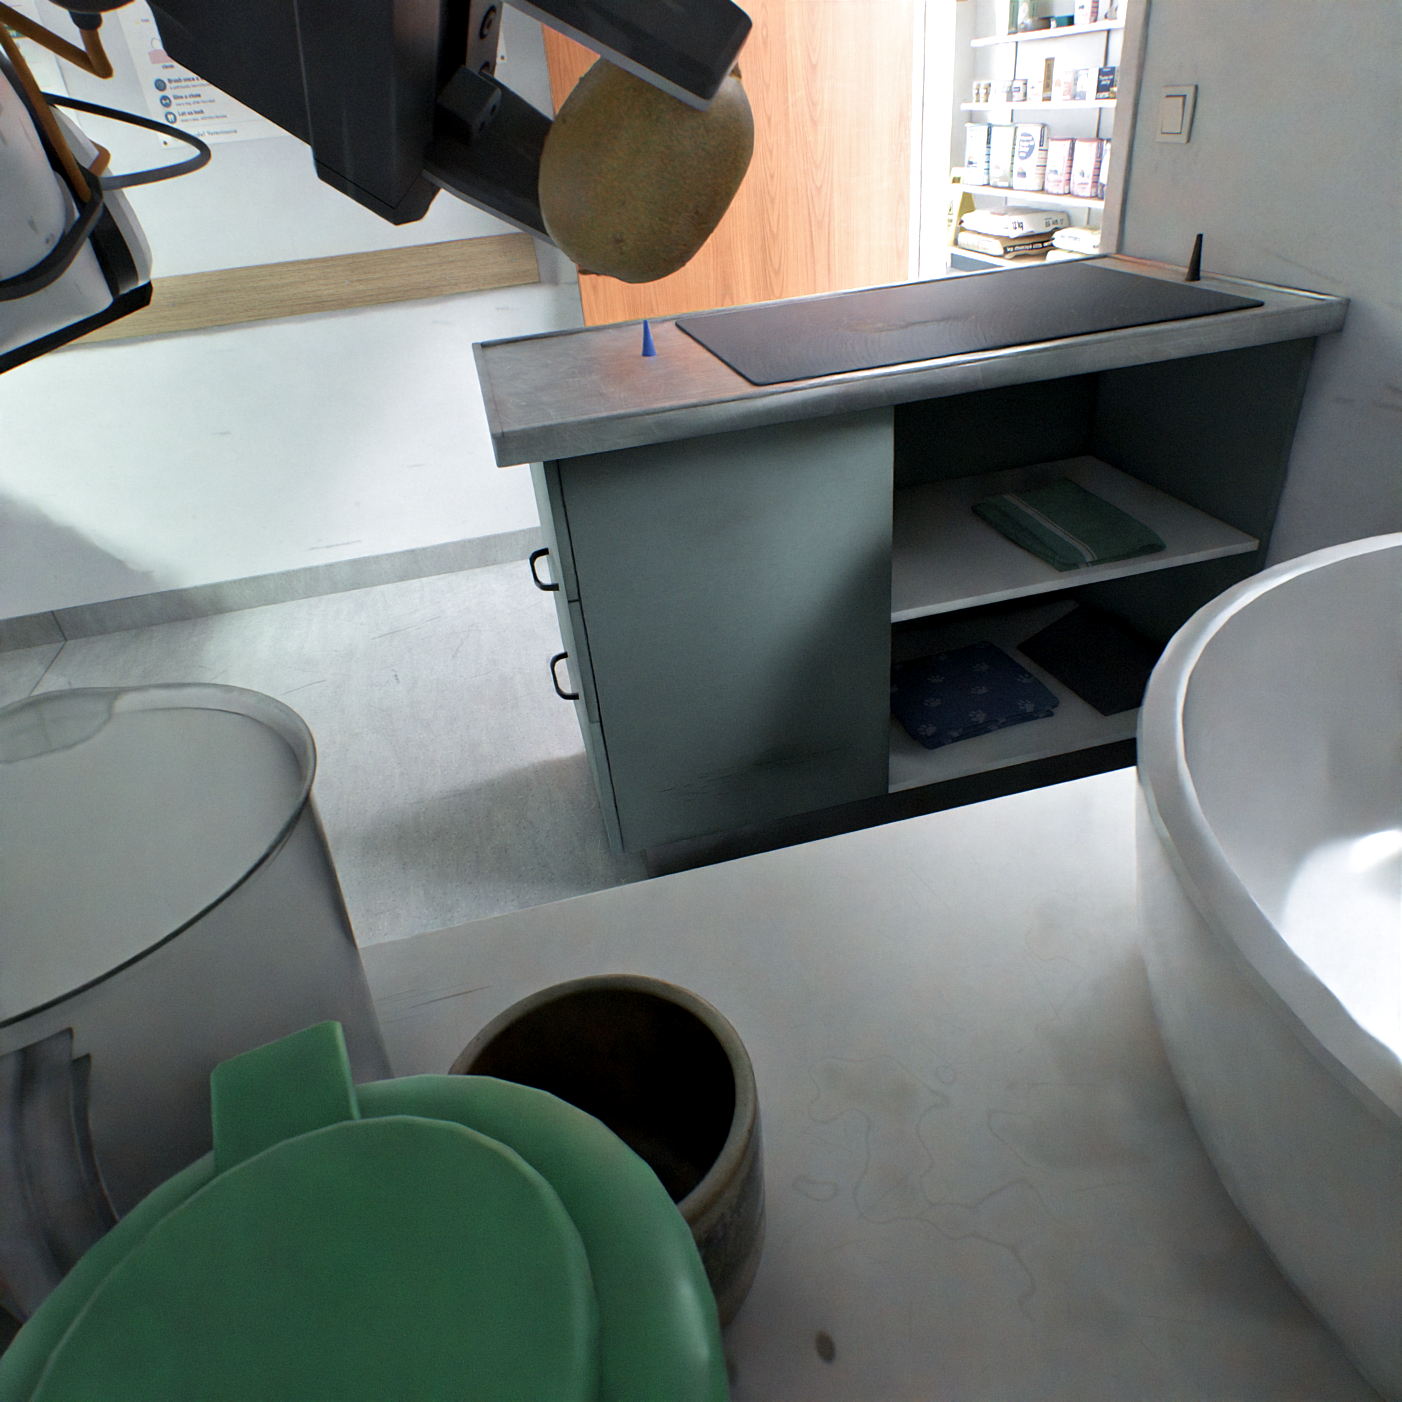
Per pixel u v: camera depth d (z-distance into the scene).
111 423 2.640
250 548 2.890
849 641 1.560
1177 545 1.672
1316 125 1.432
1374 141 1.349
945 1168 0.334
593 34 0.195
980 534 1.784
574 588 1.405
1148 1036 0.371
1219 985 0.238
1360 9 1.331
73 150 0.410
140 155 2.368
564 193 0.218
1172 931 0.264
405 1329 0.135
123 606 2.880
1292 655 0.392
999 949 0.414
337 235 2.547
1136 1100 0.349
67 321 0.419
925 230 2.785
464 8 0.230
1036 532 1.712
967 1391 0.277
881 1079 0.366
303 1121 0.169
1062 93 5.410
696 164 0.214
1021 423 2.011
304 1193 0.153
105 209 0.420
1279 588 0.373
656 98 0.205
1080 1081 0.358
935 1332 0.291
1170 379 1.795
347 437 2.800
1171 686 0.319
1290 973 0.218
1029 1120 0.346
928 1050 0.375
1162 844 0.264
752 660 1.535
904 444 1.972
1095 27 5.065
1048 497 1.846
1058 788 0.501
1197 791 0.360
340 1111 0.170
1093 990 0.392
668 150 0.210
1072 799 0.493
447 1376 0.129
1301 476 1.587
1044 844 0.466
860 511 1.450
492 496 2.983
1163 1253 0.304
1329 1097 0.204
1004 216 6.105
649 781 1.604
